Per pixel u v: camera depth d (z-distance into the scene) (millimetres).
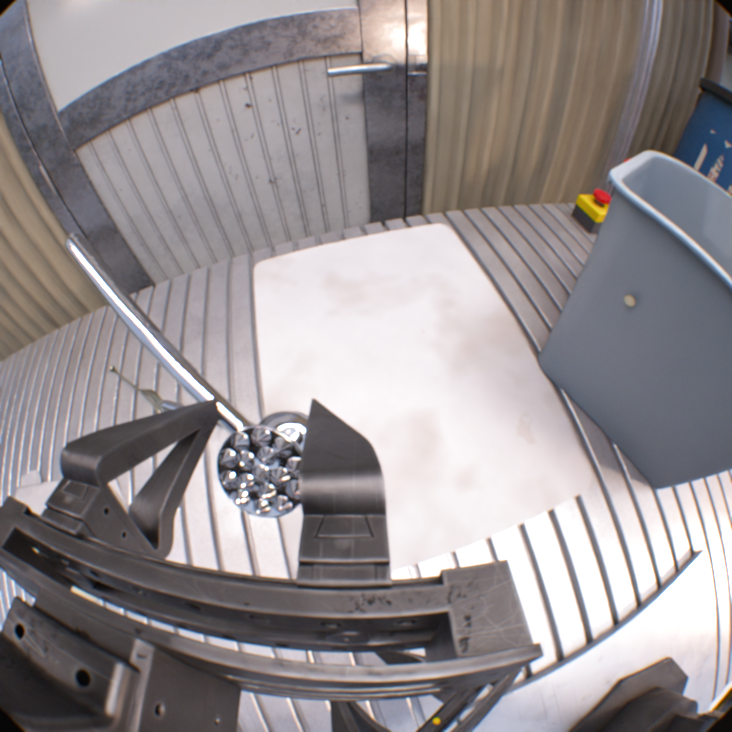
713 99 220
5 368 449
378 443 343
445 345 403
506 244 506
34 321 637
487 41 413
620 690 136
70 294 653
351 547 61
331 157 611
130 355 430
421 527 294
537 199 808
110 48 244
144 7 206
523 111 569
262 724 176
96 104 319
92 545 52
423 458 332
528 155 675
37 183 367
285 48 377
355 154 617
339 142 585
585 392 323
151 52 296
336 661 226
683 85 389
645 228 159
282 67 415
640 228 162
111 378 410
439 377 380
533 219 548
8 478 312
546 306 433
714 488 255
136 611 61
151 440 94
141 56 293
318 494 68
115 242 589
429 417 355
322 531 64
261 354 411
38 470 327
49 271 565
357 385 381
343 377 387
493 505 299
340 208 731
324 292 460
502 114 576
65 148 352
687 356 176
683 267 146
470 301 438
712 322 141
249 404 378
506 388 367
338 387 381
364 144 601
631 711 100
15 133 244
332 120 538
